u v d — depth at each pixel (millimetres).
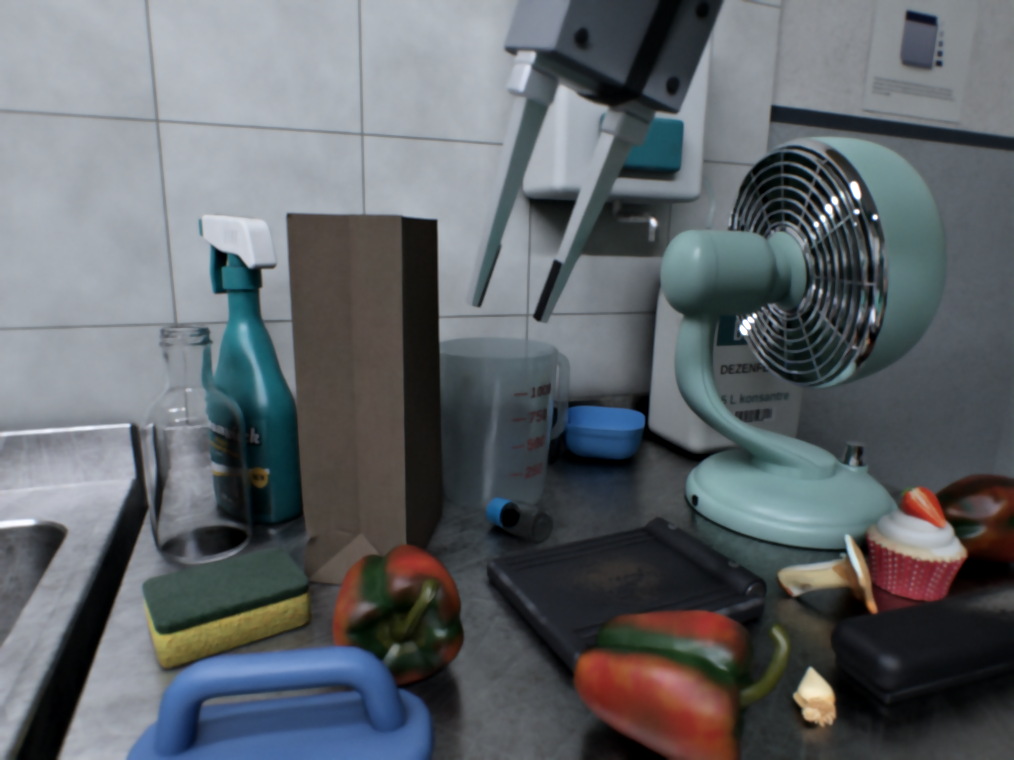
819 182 536
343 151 702
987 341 1172
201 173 659
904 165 521
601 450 762
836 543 566
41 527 587
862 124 954
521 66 279
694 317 584
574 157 688
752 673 403
